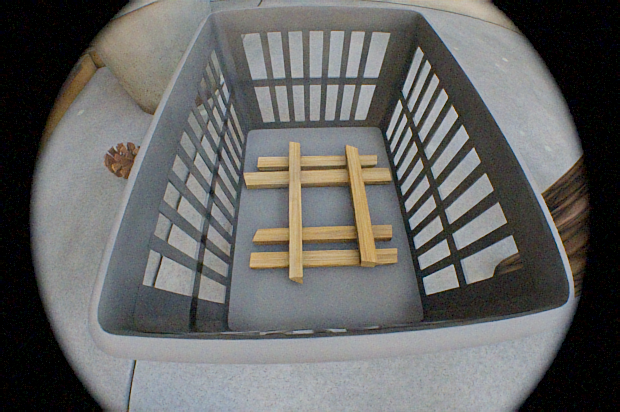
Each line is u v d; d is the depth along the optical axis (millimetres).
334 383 294
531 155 477
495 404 273
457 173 449
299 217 361
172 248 209
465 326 124
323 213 403
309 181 412
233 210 380
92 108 550
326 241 369
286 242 367
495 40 740
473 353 307
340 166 435
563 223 337
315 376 298
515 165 181
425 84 313
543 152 484
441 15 807
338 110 456
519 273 177
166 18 347
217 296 344
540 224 158
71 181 441
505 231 192
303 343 121
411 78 589
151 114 521
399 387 291
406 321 322
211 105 537
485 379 290
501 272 338
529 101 572
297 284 349
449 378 293
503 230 195
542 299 152
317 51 643
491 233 209
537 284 159
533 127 522
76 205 414
